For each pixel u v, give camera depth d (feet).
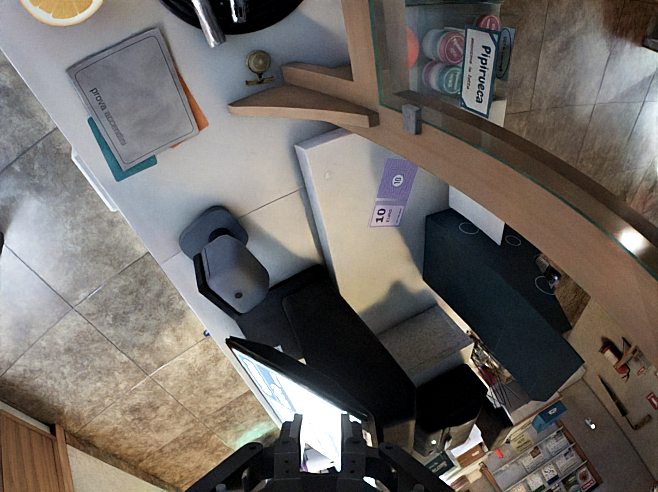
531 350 1.634
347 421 0.758
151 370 5.842
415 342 2.486
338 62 0.855
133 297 4.426
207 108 0.868
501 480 13.620
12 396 4.435
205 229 1.315
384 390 1.588
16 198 2.351
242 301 1.328
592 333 11.913
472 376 2.544
